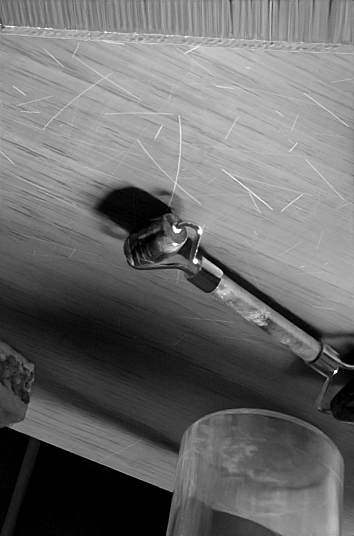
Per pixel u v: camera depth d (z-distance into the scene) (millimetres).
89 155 384
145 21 325
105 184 393
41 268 440
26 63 357
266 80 340
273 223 389
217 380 473
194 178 381
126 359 476
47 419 531
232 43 325
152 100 357
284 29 316
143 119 365
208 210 392
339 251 393
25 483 1812
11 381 479
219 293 404
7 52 356
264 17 315
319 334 432
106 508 2029
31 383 509
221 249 406
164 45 339
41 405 522
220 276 402
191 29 324
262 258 405
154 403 498
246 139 361
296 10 310
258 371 461
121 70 350
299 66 333
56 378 501
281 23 315
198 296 431
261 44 323
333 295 412
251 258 406
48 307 459
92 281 439
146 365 476
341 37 314
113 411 512
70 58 351
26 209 414
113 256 424
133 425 517
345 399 438
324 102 342
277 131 355
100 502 2032
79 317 460
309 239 391
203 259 401
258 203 383
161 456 534
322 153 358
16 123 380
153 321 450
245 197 382
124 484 2075
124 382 490
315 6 308
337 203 374
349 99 339
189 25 323
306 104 344
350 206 374
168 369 475
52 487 2013
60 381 502
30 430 543
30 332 477
